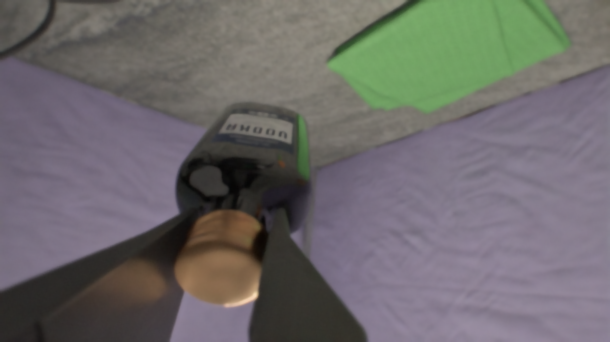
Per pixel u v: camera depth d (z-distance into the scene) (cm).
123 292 8.0
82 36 56.1
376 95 61.3
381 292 73.6
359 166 91.9
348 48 49.8
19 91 63.6
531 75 55.1
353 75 55.0
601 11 42.2
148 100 75.3
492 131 63.7
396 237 74.8
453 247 63.0
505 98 62.0
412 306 66.7
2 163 59.5
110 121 72.9
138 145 75.5
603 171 48.3
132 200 71.9
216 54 57.4
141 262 8.7
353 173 93.4
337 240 90.9
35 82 65.5
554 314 47.8
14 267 57.0
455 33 44.1
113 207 69.3
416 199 73.3
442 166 70.0
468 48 46.4
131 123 75.8
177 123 82.6
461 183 65.8
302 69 59.2
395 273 72.2
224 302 10.7
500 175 60.0
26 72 65.0
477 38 44.4
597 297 44.8
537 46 45.9
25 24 54.5
